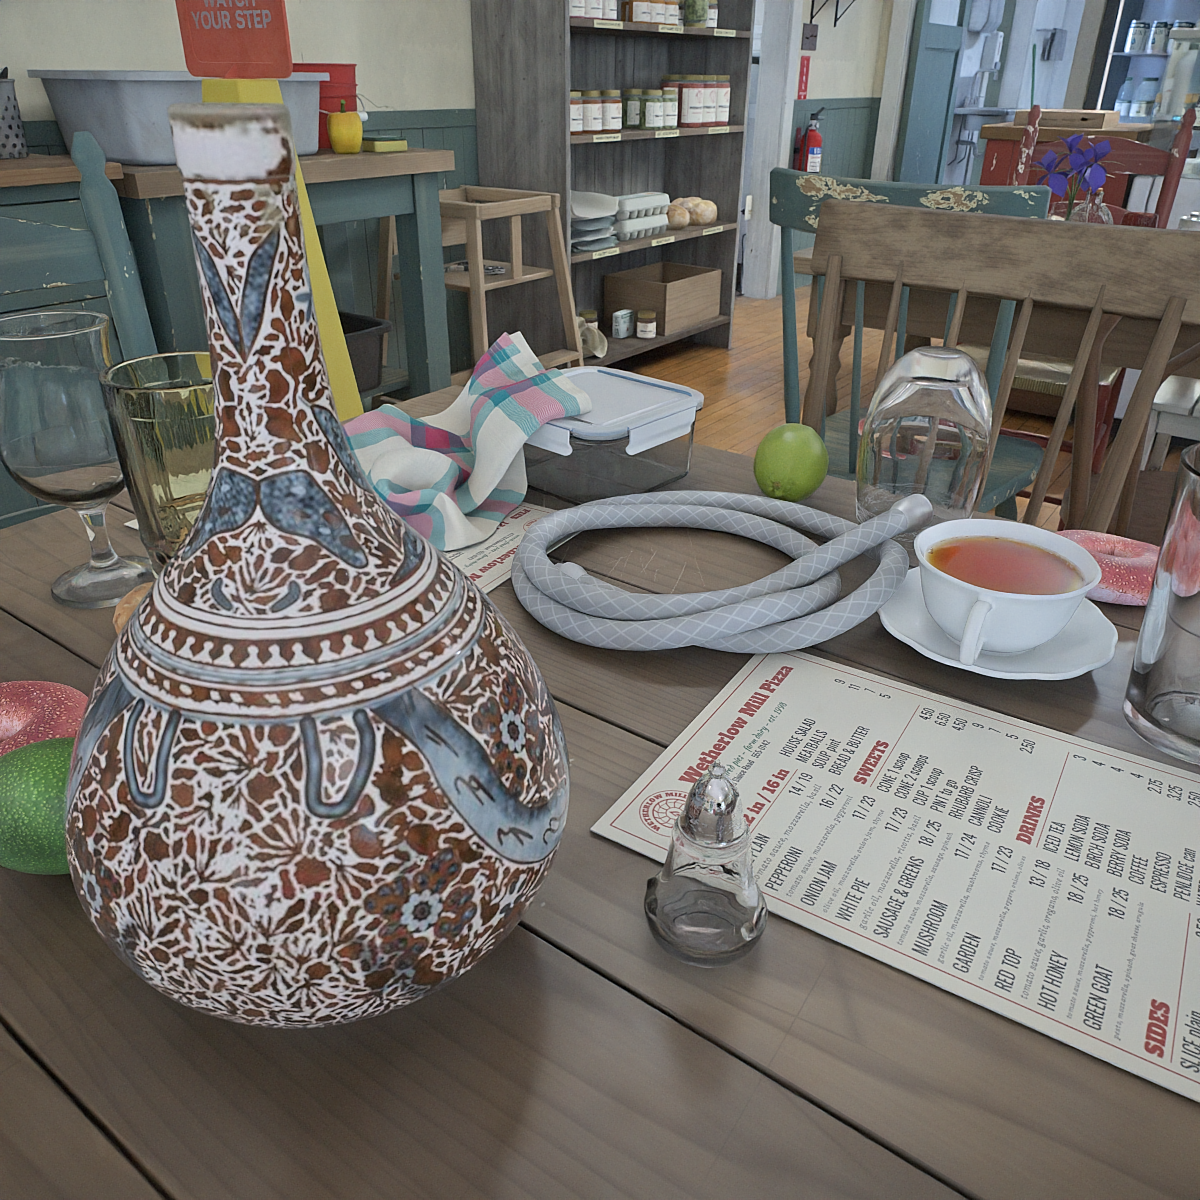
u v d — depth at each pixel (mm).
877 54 5430
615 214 3494
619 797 471
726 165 3929
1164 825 455
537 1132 322
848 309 1910
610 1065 343
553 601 605
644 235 3615
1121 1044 351
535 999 368
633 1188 306
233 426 284
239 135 250
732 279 4104
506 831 315
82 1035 352
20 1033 353
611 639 571
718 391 3671
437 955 307
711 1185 307
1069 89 4943
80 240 992
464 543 705
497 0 2975
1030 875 426
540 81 2993
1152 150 2264
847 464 1733
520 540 722
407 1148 316
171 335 2025
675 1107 330
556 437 748
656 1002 368
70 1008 362
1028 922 402
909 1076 341
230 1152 314
